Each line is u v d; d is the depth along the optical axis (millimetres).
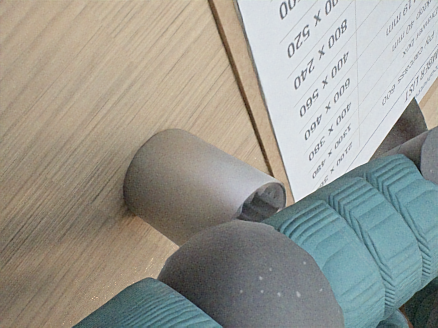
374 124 295
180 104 144
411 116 341
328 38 193
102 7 107
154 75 130
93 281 149
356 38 216
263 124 185
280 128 195
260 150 199
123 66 120
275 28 159
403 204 52
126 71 121
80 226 133
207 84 151
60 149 116
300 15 168
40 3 96
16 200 112
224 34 142
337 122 243
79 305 149
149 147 136
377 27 230
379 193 52
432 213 52
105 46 113
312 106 210
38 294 132
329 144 248
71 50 106
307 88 198
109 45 114
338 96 229
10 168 107
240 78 159
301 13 168
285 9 159
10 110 101
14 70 97
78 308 149
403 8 246
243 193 118
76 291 144
